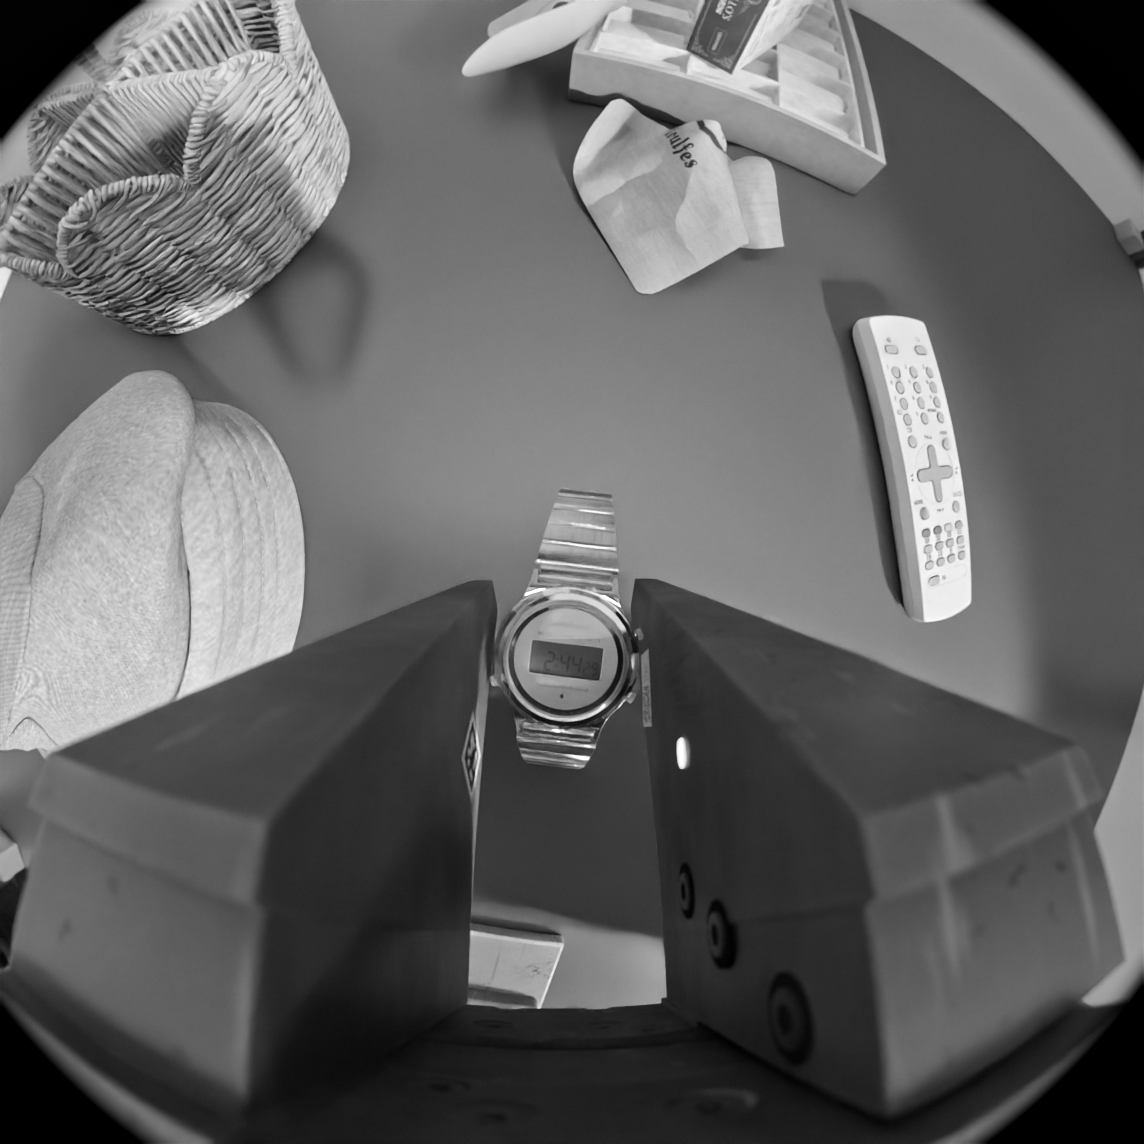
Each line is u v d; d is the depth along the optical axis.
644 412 0.225
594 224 0.215
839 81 0.186
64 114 0.075
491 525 0.224
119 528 0.115
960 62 0.198
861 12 0.203
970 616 0.249
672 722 0.069
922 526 0.217
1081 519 0.256
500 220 0.211
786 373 0.228
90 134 0.104
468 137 0.205
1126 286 0.252
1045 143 0.223
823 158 0.199
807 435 0.231
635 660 0.095
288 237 0.187
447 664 0.065
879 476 0.236
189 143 0.096
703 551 0.231
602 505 0.108
